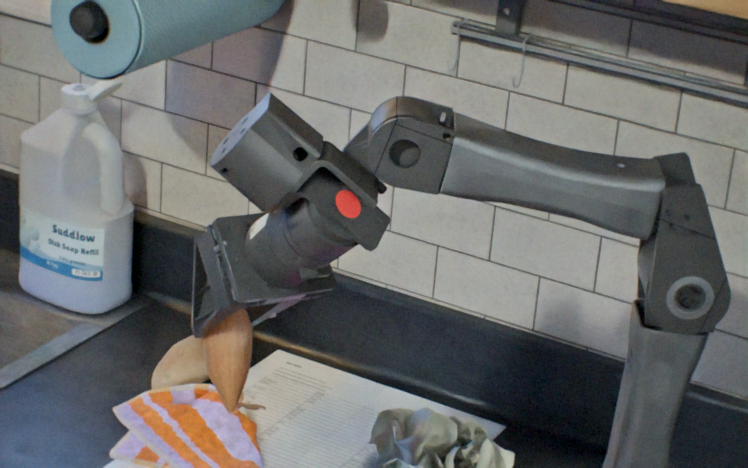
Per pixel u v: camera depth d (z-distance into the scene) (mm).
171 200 2161
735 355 1859
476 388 2001
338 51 1978
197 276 1499
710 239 1381
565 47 1824
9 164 2272
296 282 1455
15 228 2268
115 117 2163
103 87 2031
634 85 1819
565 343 1955
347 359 2074
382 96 1969
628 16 1771
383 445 1865
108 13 1737
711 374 1879
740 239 1815
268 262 1437
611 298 1910
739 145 1784
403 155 1379
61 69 2180
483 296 1987
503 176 1371
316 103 2014
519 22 1853
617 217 1385
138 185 2179
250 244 1449
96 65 1764
